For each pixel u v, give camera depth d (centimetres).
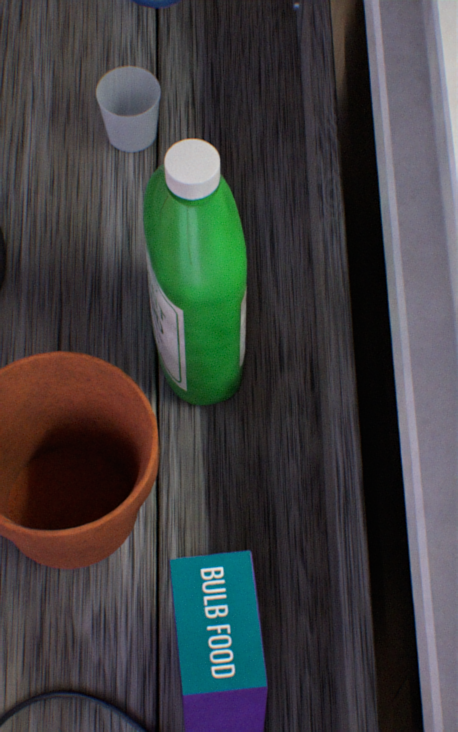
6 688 100.6
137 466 102.2
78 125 122.0
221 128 121.9
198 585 91.4
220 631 90.1
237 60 125.2
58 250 116.5
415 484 90.6
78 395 102.7
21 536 94.9
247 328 113.4
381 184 104.3
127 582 104.1
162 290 98.7
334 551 100.3
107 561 104.8
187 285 96.3
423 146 101.7
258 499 107.0
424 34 106.1
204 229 95.0
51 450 108.0
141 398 98.4
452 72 99.3
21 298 114.5
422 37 106.0
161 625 102.7
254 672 88.9
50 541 94.8
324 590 103.9
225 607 90.8
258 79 124.3
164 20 127.1
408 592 111.5
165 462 108.3
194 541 105.5
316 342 112.9
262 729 97.1
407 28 106.3
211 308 97.6
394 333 98.6
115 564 104.7
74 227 117.5
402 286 96.7
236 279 97.1
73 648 101.9
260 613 103.1
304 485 107.5
